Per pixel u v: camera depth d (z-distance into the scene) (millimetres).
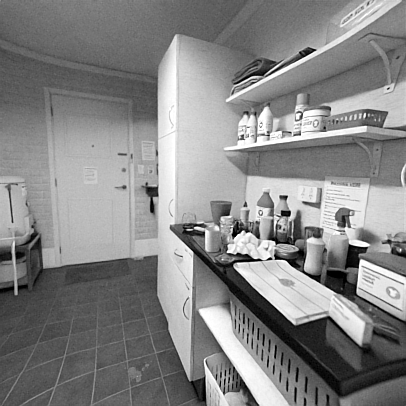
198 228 1315
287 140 1032
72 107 2682
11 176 2227
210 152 1572
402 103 834
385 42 813
